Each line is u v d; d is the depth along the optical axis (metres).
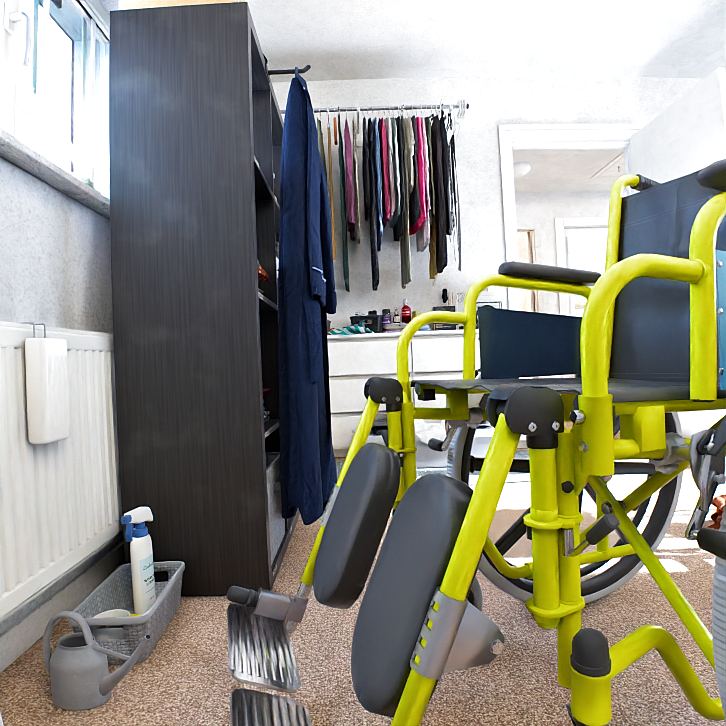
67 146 1.420
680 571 1.189
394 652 0.460
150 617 0.926
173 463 1.186
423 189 2.861
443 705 0.769
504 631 0.979
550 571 0.451
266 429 1.293
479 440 2.851
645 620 0.979
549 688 0.793
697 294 0.472
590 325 0.431
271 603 0.794
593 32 2.879
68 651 0.785
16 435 0.841
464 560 0.429
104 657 0.806
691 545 1.344
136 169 1.188
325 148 3.326
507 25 2.810
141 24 1.191
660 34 2.892
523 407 0.437
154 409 1.185
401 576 0.503
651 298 0.921
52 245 1.140
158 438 1.185
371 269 3.327
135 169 1.188
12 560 0.808
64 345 0.928
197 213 1.191
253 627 0.737
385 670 0.462
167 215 1.189
